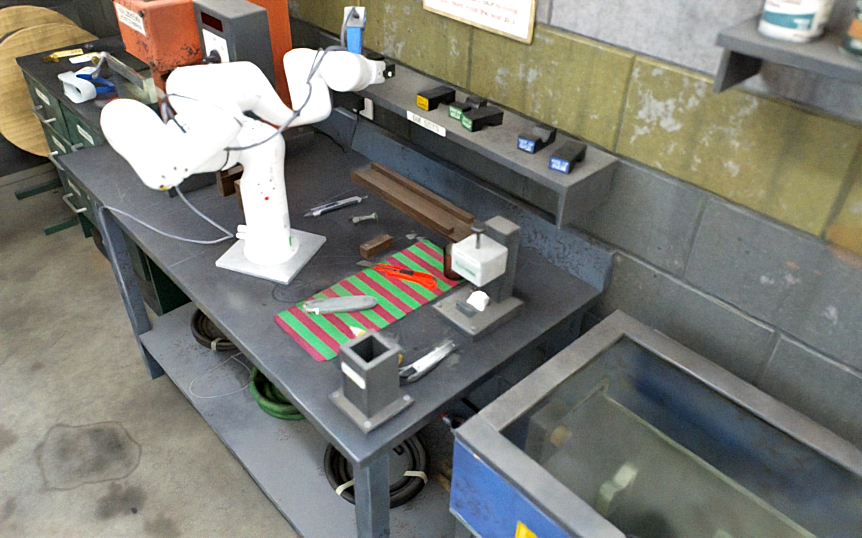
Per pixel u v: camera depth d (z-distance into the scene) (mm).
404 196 1745
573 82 1329
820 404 1207
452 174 1678
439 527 1746
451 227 1599
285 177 1844
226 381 2149
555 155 1257
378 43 1739
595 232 1443
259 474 1872
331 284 1472
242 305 1414
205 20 1582
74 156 1933
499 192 1593
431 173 1741
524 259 1549
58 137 2557
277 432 1988
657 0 1133
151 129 1090
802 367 1204
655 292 1387
